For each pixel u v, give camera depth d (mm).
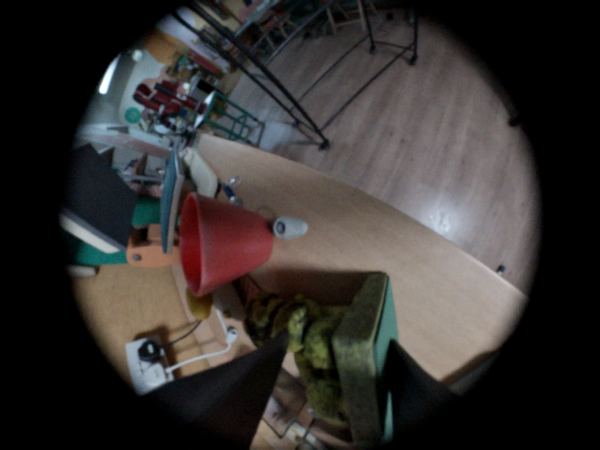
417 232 93
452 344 61
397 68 738
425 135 682
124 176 399
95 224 107
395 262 101
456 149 570
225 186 231
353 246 123
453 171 591
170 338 227
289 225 118
